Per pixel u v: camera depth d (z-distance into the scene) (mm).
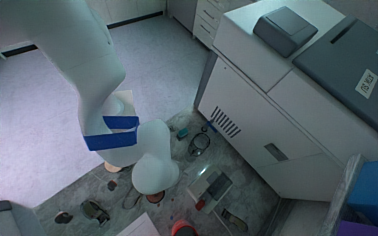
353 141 280
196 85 1935
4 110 1349
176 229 416
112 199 486
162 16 2429
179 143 615
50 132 1346
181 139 606
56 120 1401
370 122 257
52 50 170
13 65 1552
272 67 316
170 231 480
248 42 324
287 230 467
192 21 2074
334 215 141
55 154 1279
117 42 1984
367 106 268
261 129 447
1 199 1087
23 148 1252
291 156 418
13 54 1594
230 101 480
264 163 534
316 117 306
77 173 1252
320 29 397
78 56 178
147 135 276
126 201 491
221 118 578
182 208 515
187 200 529
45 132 1338
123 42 2006
